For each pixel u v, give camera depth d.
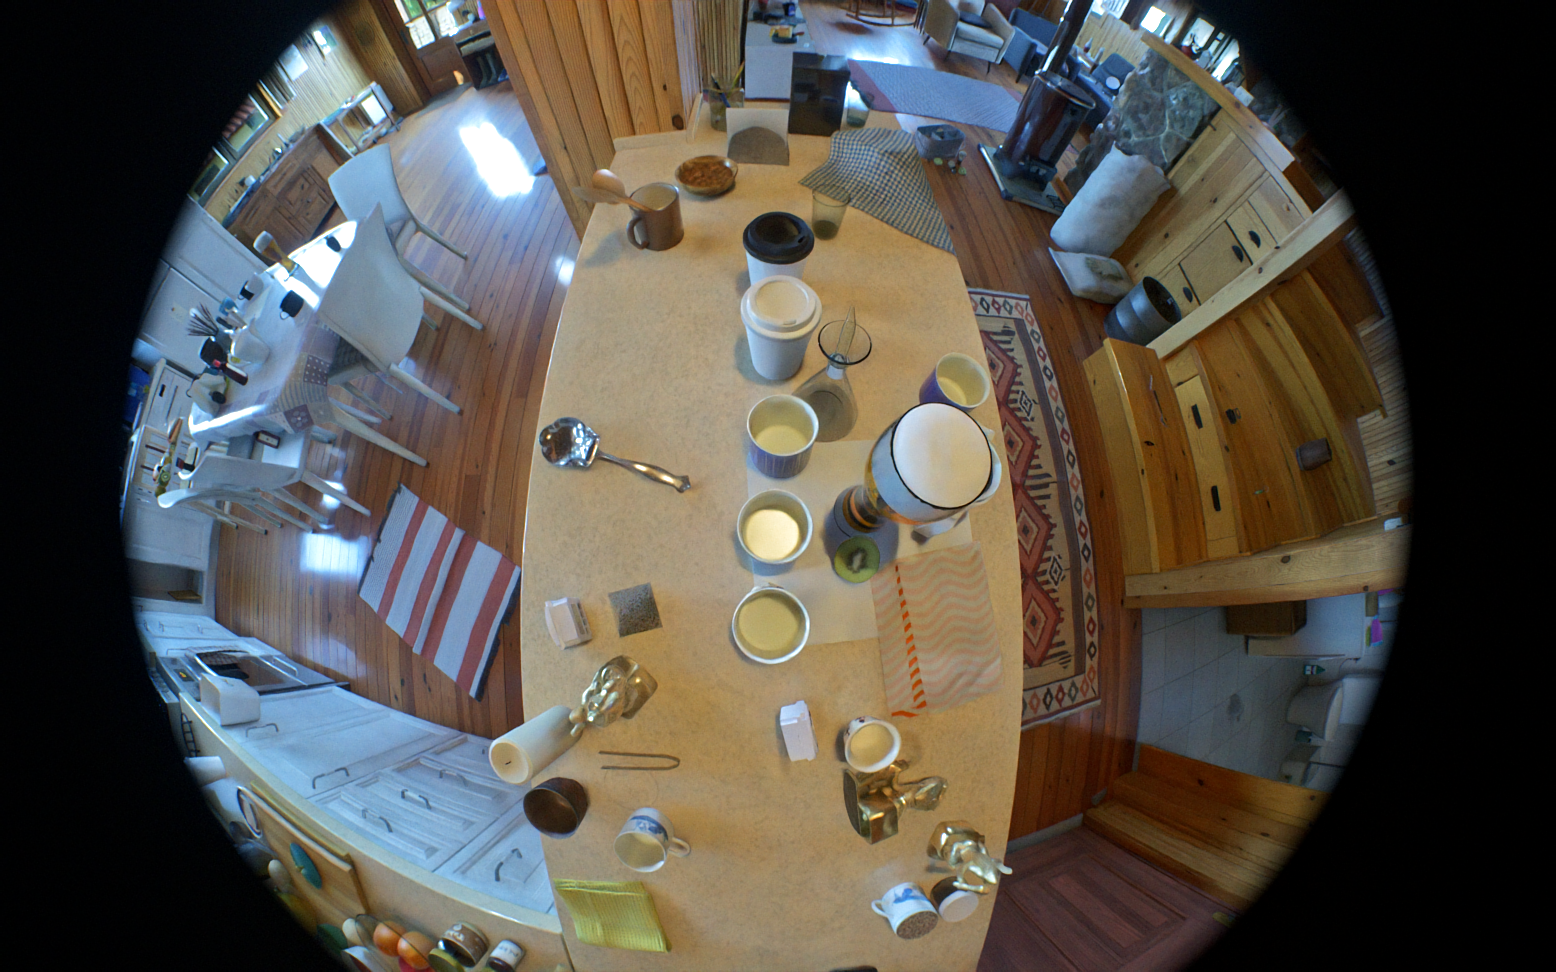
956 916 0.319
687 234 0.622
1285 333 0.765
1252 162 0.623
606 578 0.482
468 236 1.764
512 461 1.437
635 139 0.671
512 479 1.419
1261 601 0.669
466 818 0.603
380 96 1.986
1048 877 0.850
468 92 2.445
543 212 1.793
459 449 1.443
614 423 0.532
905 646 0.468
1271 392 0.903
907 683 0.457
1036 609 1.345
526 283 1.657
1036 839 1.085
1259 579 0.699
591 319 0.574
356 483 1.385
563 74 0.493
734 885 0.379
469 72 2.194
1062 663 1.289
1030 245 1.837
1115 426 1.455
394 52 1.642
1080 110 1.257
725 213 0.637
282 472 0.879
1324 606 0.768
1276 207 0.607
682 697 0.449
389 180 1.025
